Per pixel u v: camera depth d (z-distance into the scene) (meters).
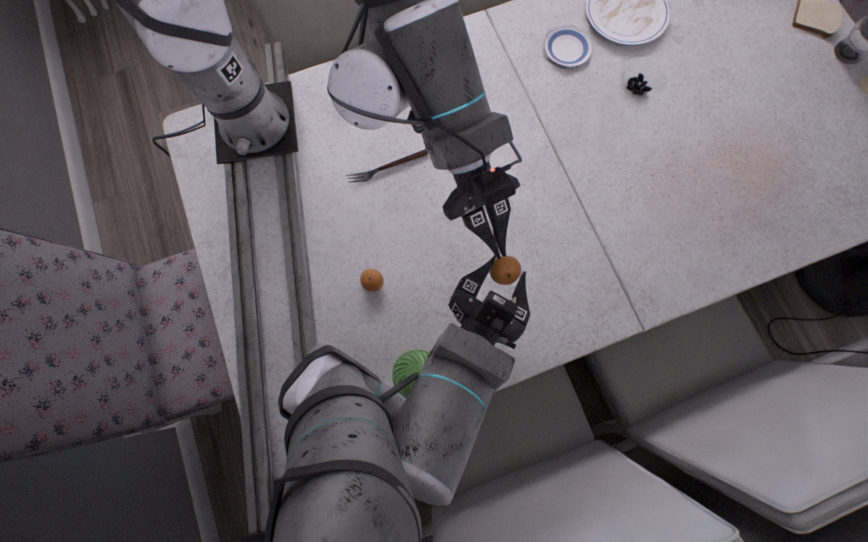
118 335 1.122
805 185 0.999
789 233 0.973
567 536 0.777
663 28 1.076
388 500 0.298
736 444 0.872
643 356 1.200
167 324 1.233
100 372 1.033
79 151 1.865
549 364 0.911
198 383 1.196
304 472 0.311
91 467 1.141
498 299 0.557
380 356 0.918
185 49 0.619
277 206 0.998
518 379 0.904
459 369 0.539
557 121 1.042
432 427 0.493
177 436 1.532
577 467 1.029
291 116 0.999
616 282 0.950
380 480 0.307
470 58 0.527
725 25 1.101
